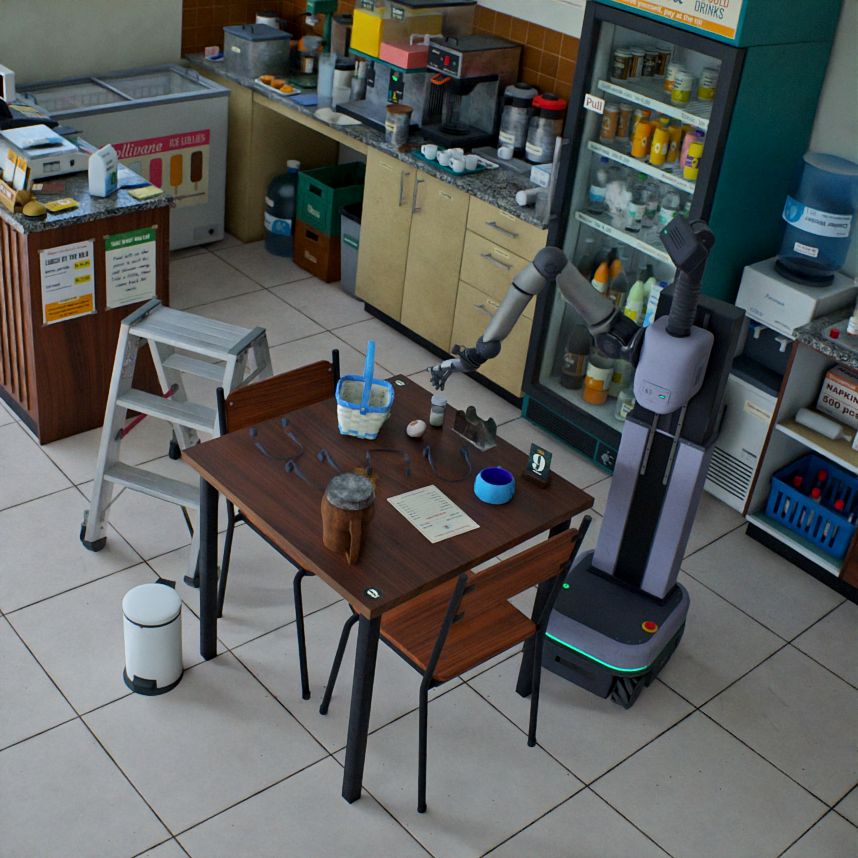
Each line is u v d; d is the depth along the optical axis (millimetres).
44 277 4050
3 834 2852
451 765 3248
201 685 3409
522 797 3171
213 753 3187
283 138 6039
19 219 3931
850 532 4014
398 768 3218
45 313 4122
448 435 3340
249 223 6157
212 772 3128
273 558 3962
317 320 5519
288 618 3710
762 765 3353
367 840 2989
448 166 4889
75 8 5562
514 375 4865
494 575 2745
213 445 3166
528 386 4767
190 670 3457
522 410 4875
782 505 4217
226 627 3640
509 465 3239
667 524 3452
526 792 3188
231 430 3318
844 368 4163
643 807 3177
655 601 3575
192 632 3601
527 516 3039
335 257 5817
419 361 5277
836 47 3972
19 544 3865
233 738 3245
